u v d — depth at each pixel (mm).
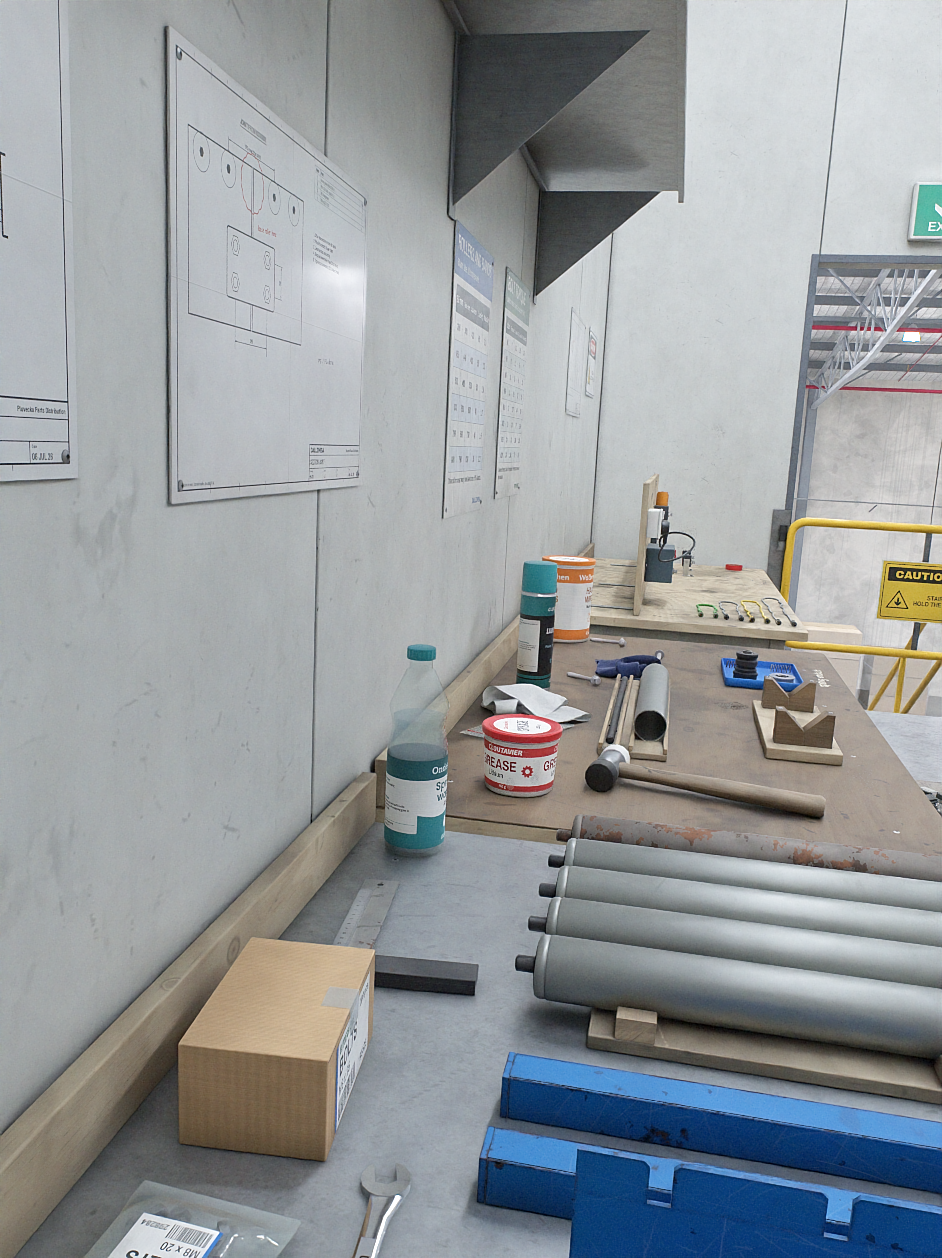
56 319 544
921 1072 731
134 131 609
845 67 3767
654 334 4061
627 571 3780
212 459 740
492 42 1343
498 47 1343
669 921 841
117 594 634
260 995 682
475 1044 758
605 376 4126
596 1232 517
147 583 670
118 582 634
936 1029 727
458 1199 602
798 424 4009
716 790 1308
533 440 2370
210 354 723
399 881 1031
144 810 691
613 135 1826
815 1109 655
